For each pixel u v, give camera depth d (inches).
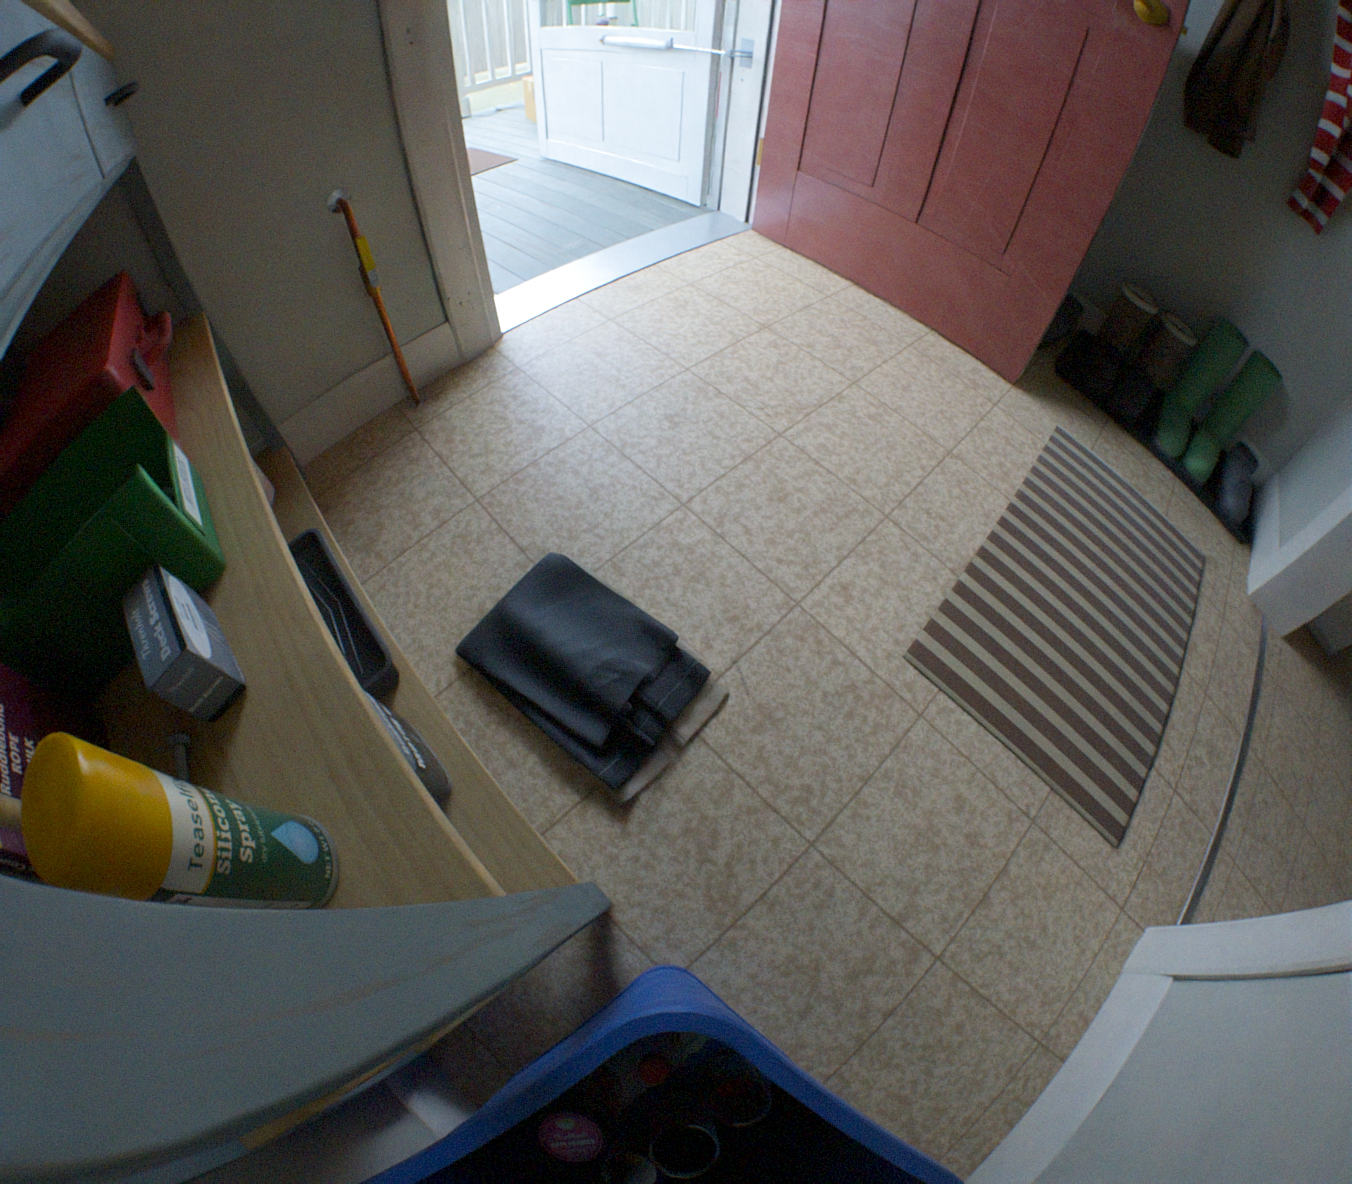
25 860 4.65
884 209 42.25
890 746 28.69
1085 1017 20.36
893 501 36.93
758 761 28.08
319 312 29.54
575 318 45.35
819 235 49.57
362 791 10.91
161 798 5.37
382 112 22.08
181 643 9.35
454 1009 4.66
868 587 33.47
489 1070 19.26
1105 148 23.80
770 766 27.97
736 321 46.05
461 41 106.84
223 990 2.05
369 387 36.64
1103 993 20.98
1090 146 24.60
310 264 26.53
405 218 29.33
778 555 34.22
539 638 29.08
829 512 36.08
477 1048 19.80
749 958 23.15
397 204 28.08
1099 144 23.93
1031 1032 20.36
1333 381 27.83
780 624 31.96
